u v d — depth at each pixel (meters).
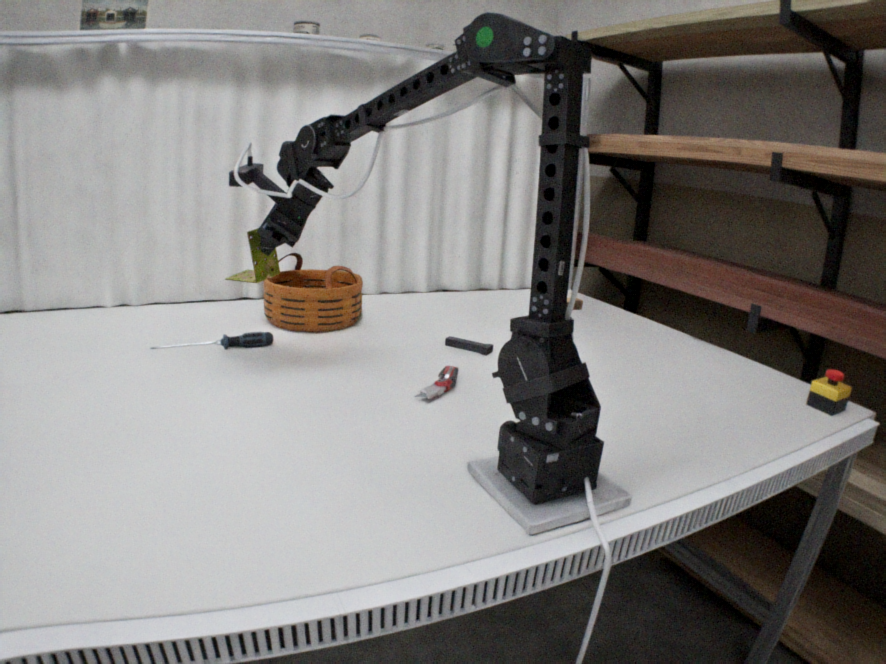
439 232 1.755
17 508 0.527
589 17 2.423
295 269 1.449
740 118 1.785
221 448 0.741
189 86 1.323
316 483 0.683
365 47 1.444
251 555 0.535
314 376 1.029
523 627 1.421
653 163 2.184
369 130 0.857
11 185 1.184
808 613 1.293
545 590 1.575
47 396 0.820
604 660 1.293
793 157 1.231
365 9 2.222
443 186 1.720
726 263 1.768
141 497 0.602
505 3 2.491
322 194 0.910
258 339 1.151
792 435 0.876
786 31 1.301
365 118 0.821
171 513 0.582
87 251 1.325
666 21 1.524
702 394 1.056
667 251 1.766
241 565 0.517
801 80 1.533
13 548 0.463
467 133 1.693
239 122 1.415
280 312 1.270
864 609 1.282
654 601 1.516
